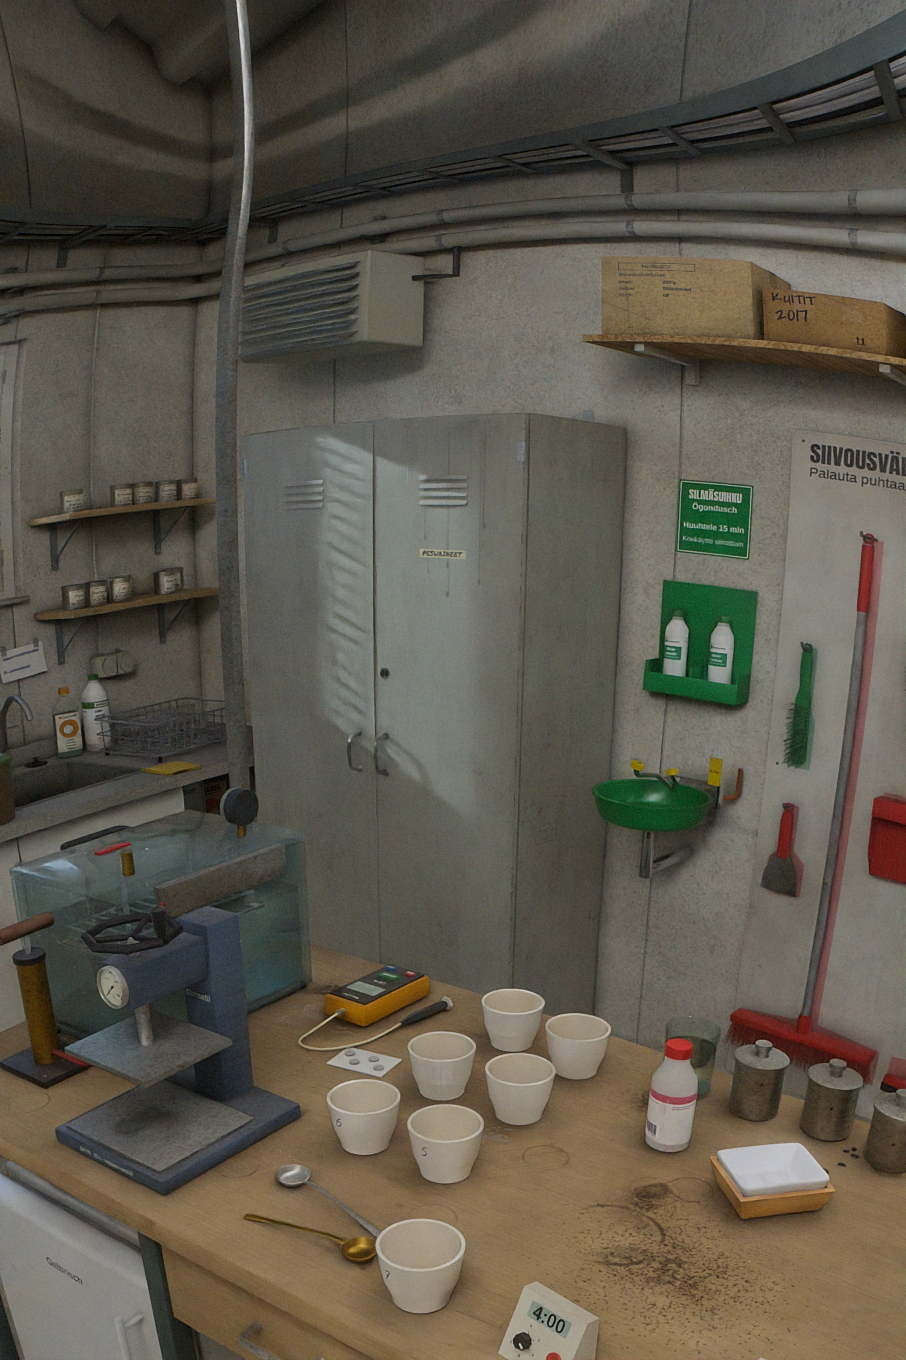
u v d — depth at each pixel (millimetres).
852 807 2614
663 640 2674
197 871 1542
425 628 2564
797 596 2400
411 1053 1513
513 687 2517
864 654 2386
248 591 2804
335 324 2237
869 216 1572
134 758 3229
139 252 2391
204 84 2104
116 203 2157
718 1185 1392
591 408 2399
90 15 1841
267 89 2037
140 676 3473
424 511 2382
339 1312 1192
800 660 2488
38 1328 1833
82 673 3290
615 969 3303
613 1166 1422
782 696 2567
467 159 1781
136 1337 1616
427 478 2320
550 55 1665
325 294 2205
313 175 2172
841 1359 1140
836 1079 1446
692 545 2486
